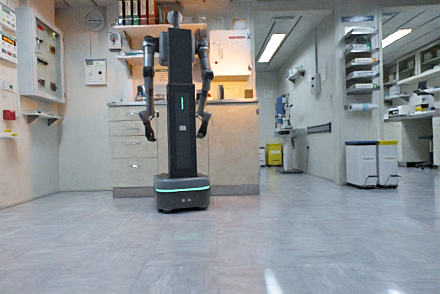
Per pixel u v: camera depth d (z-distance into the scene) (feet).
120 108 8.083
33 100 8.506
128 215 6.126
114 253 3.935
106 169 9.795
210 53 8.860
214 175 8.062
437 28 12.694
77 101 9.803
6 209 7.072
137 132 8.080
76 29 9.737
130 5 8.890
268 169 16.323
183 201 6.221
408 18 11.465
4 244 4.448
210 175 8.063
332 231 4.669
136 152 8.080
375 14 9.706
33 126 8.472
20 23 7.839
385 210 5.989
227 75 8.919
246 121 8.055
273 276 3.138
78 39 9.802
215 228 5.020
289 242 4.206
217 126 8.061
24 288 3.021
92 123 9.798
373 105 9.391
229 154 8.059
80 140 9.802
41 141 8.846
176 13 7.053
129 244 4.288
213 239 4.432
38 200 8.192
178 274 3.245
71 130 9.804
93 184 9.799
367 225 4.953
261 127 19.253
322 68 11.446
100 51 9.796
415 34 13.221
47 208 7.048
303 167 14.260
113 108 8.085
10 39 7.447
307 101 13.400
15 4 7.878
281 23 11.531
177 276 3.195
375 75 9.259
